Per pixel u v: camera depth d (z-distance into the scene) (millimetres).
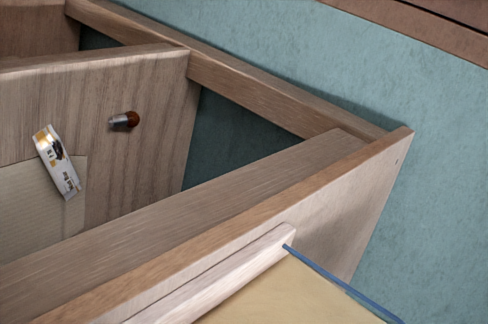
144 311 245
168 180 788
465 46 513
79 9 825
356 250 604
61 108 547
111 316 226
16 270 254
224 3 706
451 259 583
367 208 543
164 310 249
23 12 789
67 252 278
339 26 604
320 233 438
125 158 679
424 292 617
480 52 505
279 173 431
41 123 533
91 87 570
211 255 282
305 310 299
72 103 557
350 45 601
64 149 558
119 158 669
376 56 583
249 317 285
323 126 580
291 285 319
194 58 681
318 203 393
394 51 567
